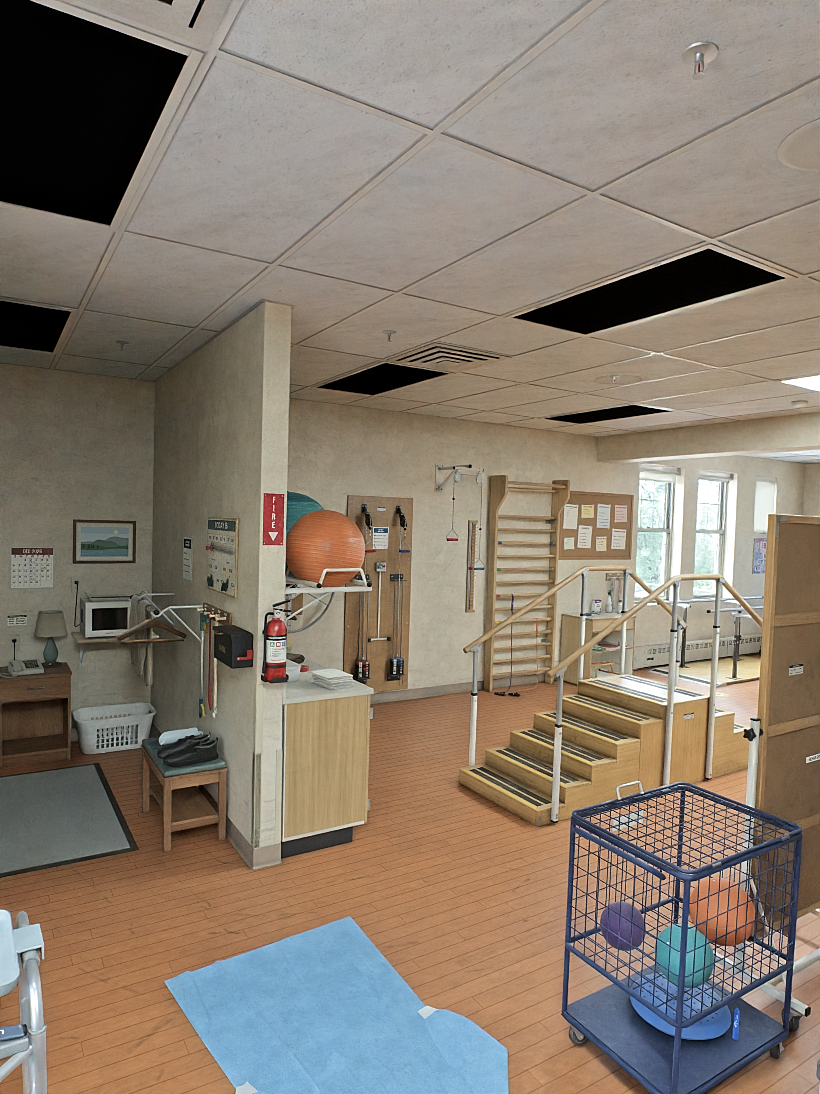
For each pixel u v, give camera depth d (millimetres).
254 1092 2121
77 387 5283
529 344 4100
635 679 5425
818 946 2978
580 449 8079
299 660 4423
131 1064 2227
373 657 6748
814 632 2755
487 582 7422
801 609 2696
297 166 2091
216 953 2826
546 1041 2390
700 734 4890
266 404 3443
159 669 5396
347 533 3788
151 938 2910
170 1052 2286
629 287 3053
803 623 2695
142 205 2382
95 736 5102
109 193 2288
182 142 1969
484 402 6123
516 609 7561
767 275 2846
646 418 6724
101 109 1804
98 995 2547
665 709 4673
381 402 6286
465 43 1523
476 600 7395
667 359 4351
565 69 1602
